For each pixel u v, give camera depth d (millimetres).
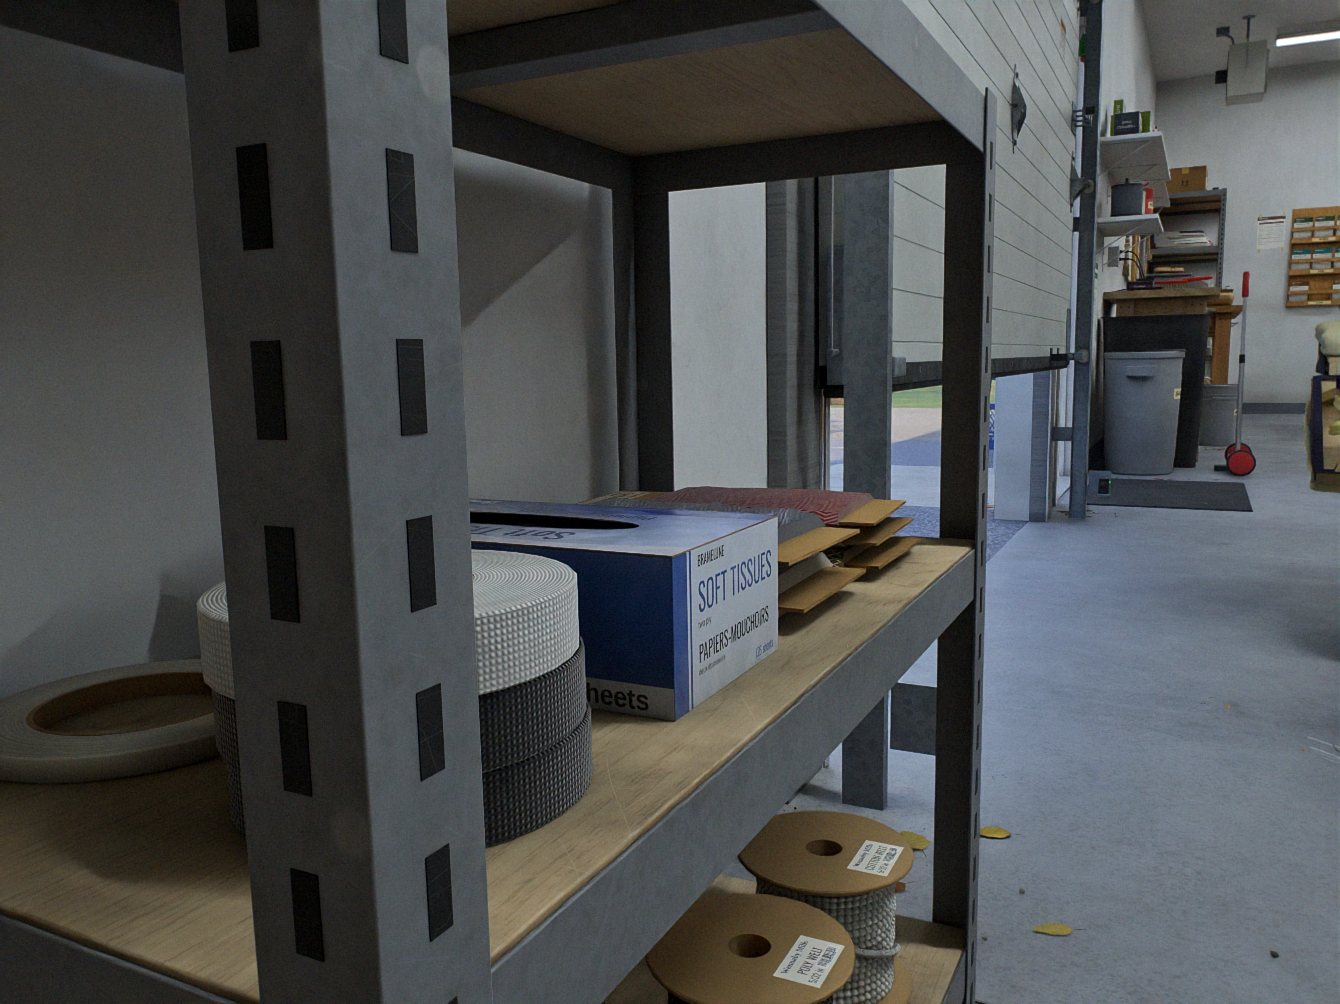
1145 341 5195
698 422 1135
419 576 224
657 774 376
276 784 226
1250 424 8110
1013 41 2326
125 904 291
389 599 216
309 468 209
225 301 213
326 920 224
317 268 201
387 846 219
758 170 880
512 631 316
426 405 224
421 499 224
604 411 955
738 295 1216
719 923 699
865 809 1356
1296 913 1085
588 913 301
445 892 237
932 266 1732
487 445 800
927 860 1216
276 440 212
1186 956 1013
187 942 271
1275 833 1266
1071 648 2074
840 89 708
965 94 702
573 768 349
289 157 200
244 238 208
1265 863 1192
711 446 1169
